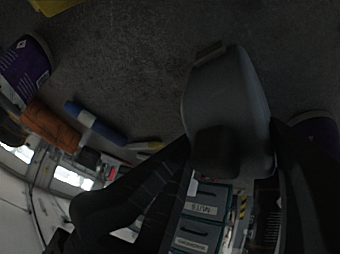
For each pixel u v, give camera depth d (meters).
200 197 0.359
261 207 0.144
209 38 0.059
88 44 0.074
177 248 0.297
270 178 0.154
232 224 2.231
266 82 0.070
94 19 0.054
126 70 0.095
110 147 0.334
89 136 0.305
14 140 1.633
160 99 0.118
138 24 0.059
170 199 0.062
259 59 0.059
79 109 0.159
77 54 0.083
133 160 0.388
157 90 0.108
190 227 0.321
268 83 0.070
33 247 1.006
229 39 0.055
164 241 0.053
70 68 0.100
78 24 0.056
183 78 0.090
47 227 2.137
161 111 0.134
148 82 0.102
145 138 0.208
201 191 0.337
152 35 0.065
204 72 0.059
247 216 1.617
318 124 0.059
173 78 0.092
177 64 0.081
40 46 0.062
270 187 0.148
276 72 0.060
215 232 0.288
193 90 0.057
